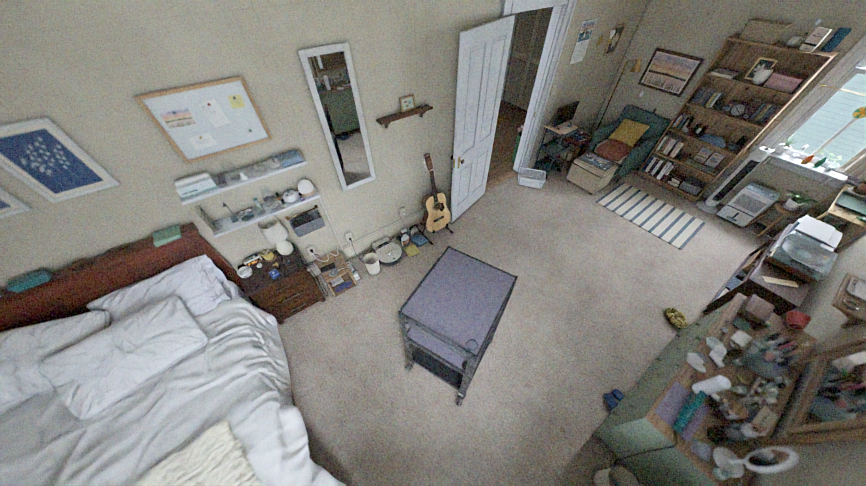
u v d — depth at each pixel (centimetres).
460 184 338.1
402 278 316.9
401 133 268.3
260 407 162.7
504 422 225.8
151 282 201.4
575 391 241.0
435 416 228.4
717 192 377.3
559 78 359.0
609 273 322.7
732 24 320.7
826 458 122.9
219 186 190.0
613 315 288.0
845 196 289.6
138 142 163.6
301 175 235.2
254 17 159.6
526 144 412.6
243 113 184.0
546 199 408.9
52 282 171.0
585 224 375.2
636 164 420.3
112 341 171.0
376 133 252.4
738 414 150.8
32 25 120.9
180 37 147.9
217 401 171.2
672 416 157.5
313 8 172.5
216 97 170.9
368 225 320.2
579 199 409.3
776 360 168.0
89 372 162.1
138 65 145.4
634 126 419.3
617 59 411.8
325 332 274.8
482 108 290.0
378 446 215.1
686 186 404.6
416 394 239.0
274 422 159.0
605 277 319.0
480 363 256.0
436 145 305.1
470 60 236.7
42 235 164.1
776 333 172.8
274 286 243.7
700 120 377.7
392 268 326.0
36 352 164.3
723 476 137.6
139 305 195.7
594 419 227.5
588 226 372.8
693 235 361.4
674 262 333.6
